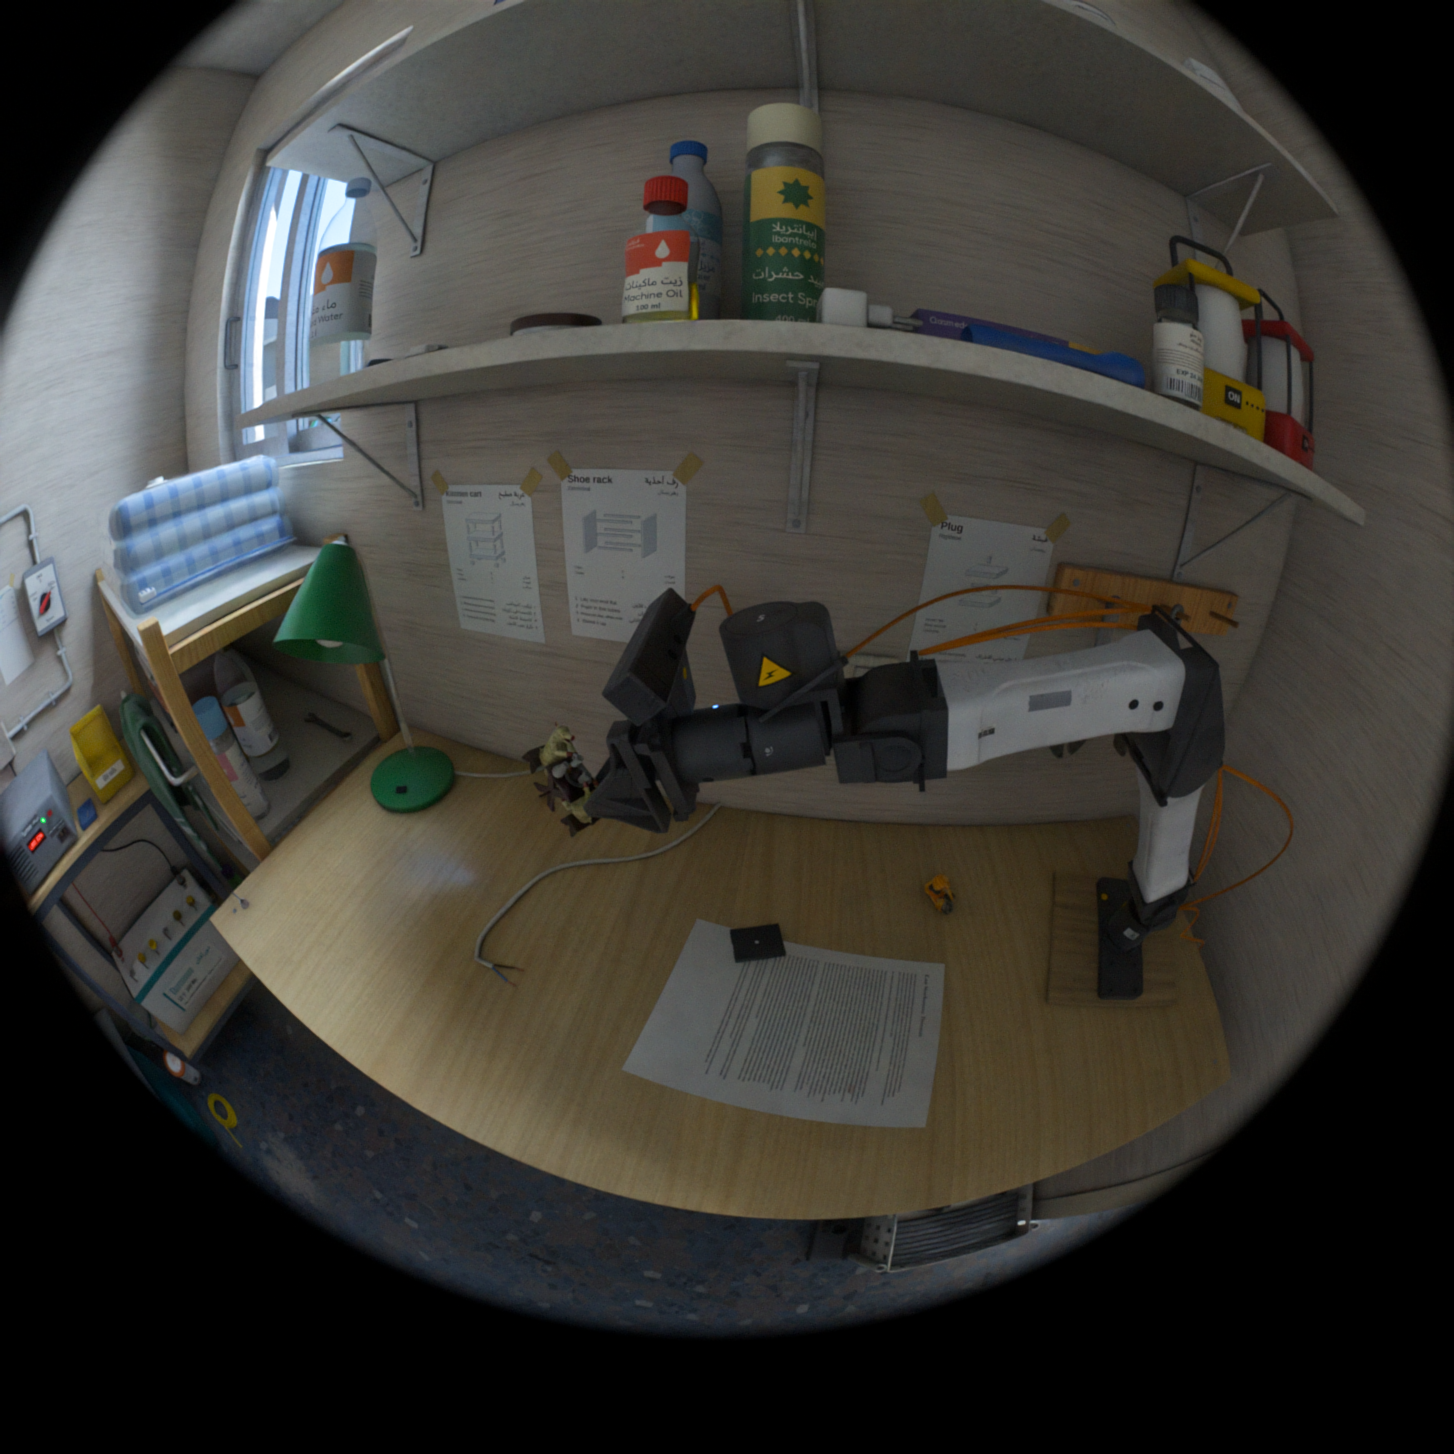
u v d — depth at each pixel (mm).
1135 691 220
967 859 515
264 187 428
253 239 484
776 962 401
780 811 623
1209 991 169
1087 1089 152
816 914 461
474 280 439
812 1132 204
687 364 305
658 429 469
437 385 342
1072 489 399
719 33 209
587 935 422
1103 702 232
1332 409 178
